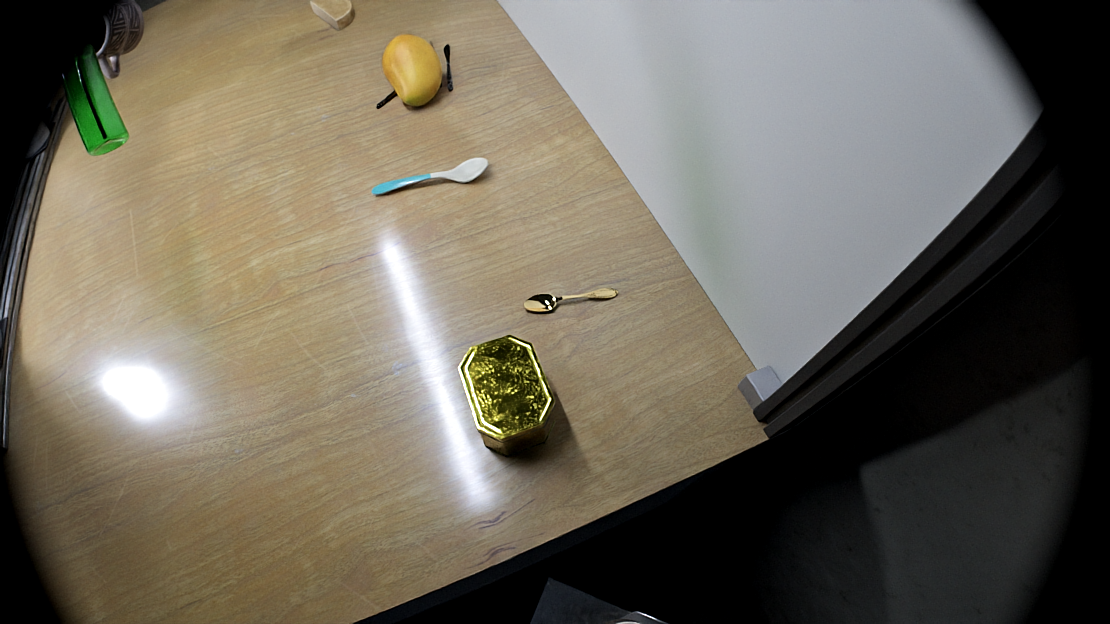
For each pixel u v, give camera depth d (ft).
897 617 2.154
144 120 2.996
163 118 2.989
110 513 1.845
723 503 3.721
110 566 1.747
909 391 1.683
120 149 2.873
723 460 1.942
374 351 2.175
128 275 2.396
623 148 2.533
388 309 2.272
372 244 2.443
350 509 1.870
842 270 1.448
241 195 2.623
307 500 1.885
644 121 2.229
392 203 2.564
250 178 2.681
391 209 2.545
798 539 2.836
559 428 2.008
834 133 1.280
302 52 3.245
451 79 3.009
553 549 3.449
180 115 2.990
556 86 2.984
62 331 2.250
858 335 1.316
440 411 2.046
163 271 2.400
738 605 3.947
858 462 2.091
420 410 2.049
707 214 2.039
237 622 1.678
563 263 2.378
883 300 1.187
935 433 1.628
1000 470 1.402
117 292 2.349
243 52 3.293
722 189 1.876
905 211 1.162
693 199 2.096
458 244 2.436
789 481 2.707
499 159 2.698
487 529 1.836
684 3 1.632
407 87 2.768
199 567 1.763
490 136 2.783
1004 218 0.839
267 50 3.284
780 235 1.661
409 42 2.763
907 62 0.990
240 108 2.982
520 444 1.875
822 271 1.532
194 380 2.119
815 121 1.326
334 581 1.752
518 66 3.085
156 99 3.099
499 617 3.940
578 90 2.777
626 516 3.544
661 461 1.943
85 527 1.813
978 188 0.952
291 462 1.953
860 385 1.918
